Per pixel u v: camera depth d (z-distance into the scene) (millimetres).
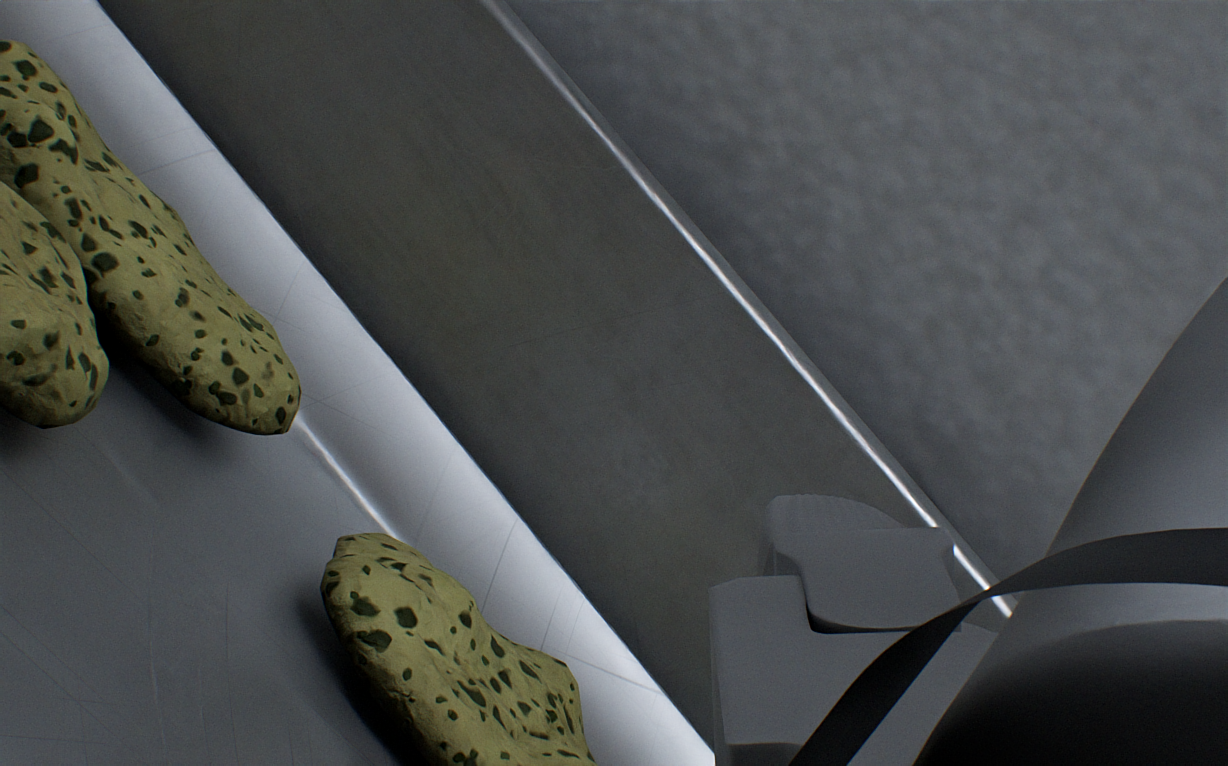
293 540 537
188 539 489
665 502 605
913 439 617
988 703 121
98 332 532
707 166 630
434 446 599
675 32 633
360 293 624
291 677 481
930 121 617
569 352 611
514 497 614
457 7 619
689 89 632
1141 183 605
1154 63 604
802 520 209
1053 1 610
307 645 500
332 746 473
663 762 583
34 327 435
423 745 489
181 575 473
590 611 592
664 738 585
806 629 177
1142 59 605
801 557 194
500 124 616
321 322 604
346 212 625
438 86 620
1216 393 134
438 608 510
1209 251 600
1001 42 613
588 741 582
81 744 391
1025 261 611
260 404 531
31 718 383
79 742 390
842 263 622
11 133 522
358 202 625
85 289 481
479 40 618
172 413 533
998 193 613
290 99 630
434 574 521
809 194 624
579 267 611
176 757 415
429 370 620
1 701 379
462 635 514
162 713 422
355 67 626
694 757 584
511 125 616
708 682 602
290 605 508
